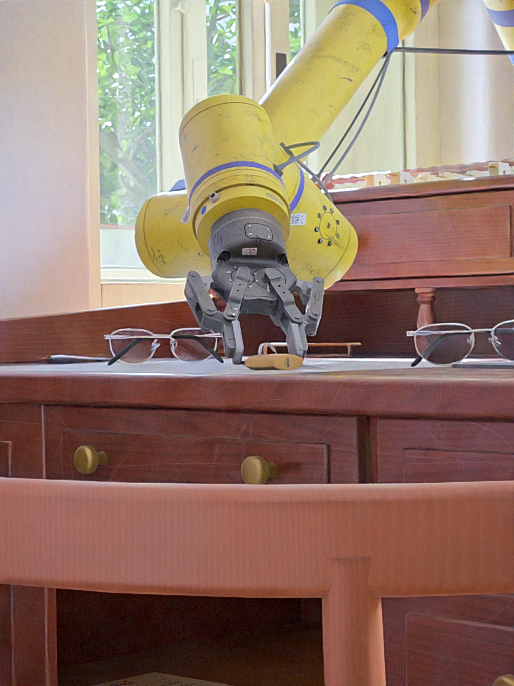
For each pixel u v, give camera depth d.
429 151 3.064
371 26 2.127
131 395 1.543
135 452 1.574
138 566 0.779
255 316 2.417
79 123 2.376
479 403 1.266
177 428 1.539
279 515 0.762
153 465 1.556
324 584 0.760
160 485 0.782
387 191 2.112
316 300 1.640
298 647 2.290
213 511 0.768
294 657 2.222
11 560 0.811
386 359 1.967
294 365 1.576
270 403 1.419
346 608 0.758
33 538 0.804
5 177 2.286
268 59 2.762
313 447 1.416
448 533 0.761
